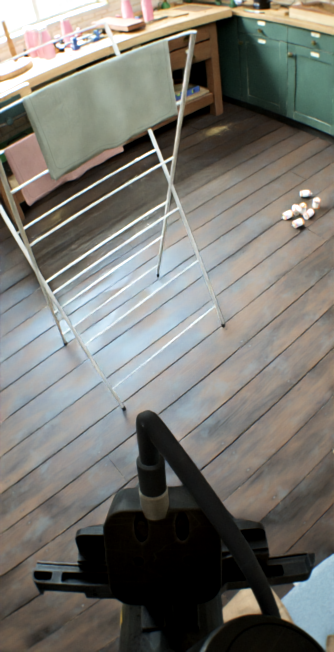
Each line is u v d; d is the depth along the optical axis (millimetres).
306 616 511
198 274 2160
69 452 1662
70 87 830
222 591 212
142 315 2048
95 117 926
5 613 1271
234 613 533
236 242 2267
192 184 2658
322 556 1273
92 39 2285
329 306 1918
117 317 2063
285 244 2207
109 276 2245
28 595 1313
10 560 1402
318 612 511
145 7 2451
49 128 861
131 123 1002
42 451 1679
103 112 921
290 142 2850
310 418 1602
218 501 131
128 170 2877
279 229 2286
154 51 905
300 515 1378
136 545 151
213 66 2883
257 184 2570
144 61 907
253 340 1868
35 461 1654
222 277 2124
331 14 2083
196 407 1711
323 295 1963
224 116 3220
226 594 1249
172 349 1902
